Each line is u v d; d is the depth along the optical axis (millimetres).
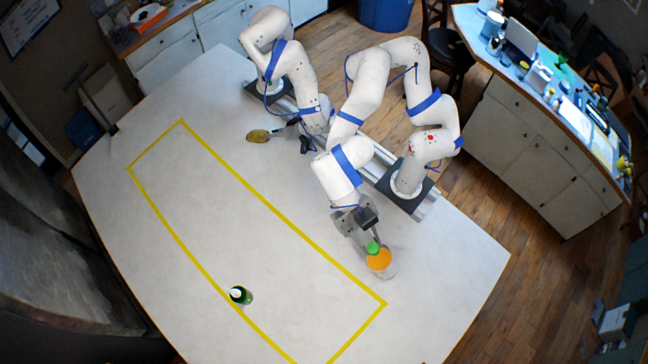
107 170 1239
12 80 1174
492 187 2137
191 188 1199
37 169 961
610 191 1208
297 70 897
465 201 2087
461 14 1715
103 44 1865
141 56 1728
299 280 1039
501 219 2015
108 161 1262
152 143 1304
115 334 838
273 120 1351
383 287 1025
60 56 1543
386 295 1011
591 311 1563
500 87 1551
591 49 2573
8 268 384
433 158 897
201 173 1230
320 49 2807
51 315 495
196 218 1140
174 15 1717
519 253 1886
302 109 993
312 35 2916
